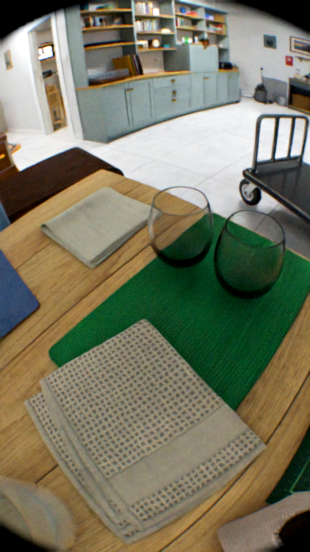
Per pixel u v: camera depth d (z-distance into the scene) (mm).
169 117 3248
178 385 271
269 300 344
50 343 325
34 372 298
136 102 2638
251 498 188
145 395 267
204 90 3303
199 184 1981
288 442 224
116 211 491
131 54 2381
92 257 414
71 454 227
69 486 206
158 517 179
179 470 211
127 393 269
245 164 2216
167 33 2359
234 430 234
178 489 198
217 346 308
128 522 177
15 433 244
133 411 255
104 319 343
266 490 191
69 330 337
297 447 218
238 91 3920
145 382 276
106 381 279
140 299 360
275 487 189
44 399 271
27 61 2421
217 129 2924
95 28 1729
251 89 4836
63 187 812
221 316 334
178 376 276
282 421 242
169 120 3256
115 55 2395
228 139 2667
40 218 512
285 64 3731
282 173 1525
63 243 444
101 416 253
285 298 344
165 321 336
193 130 2898
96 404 261
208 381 281
